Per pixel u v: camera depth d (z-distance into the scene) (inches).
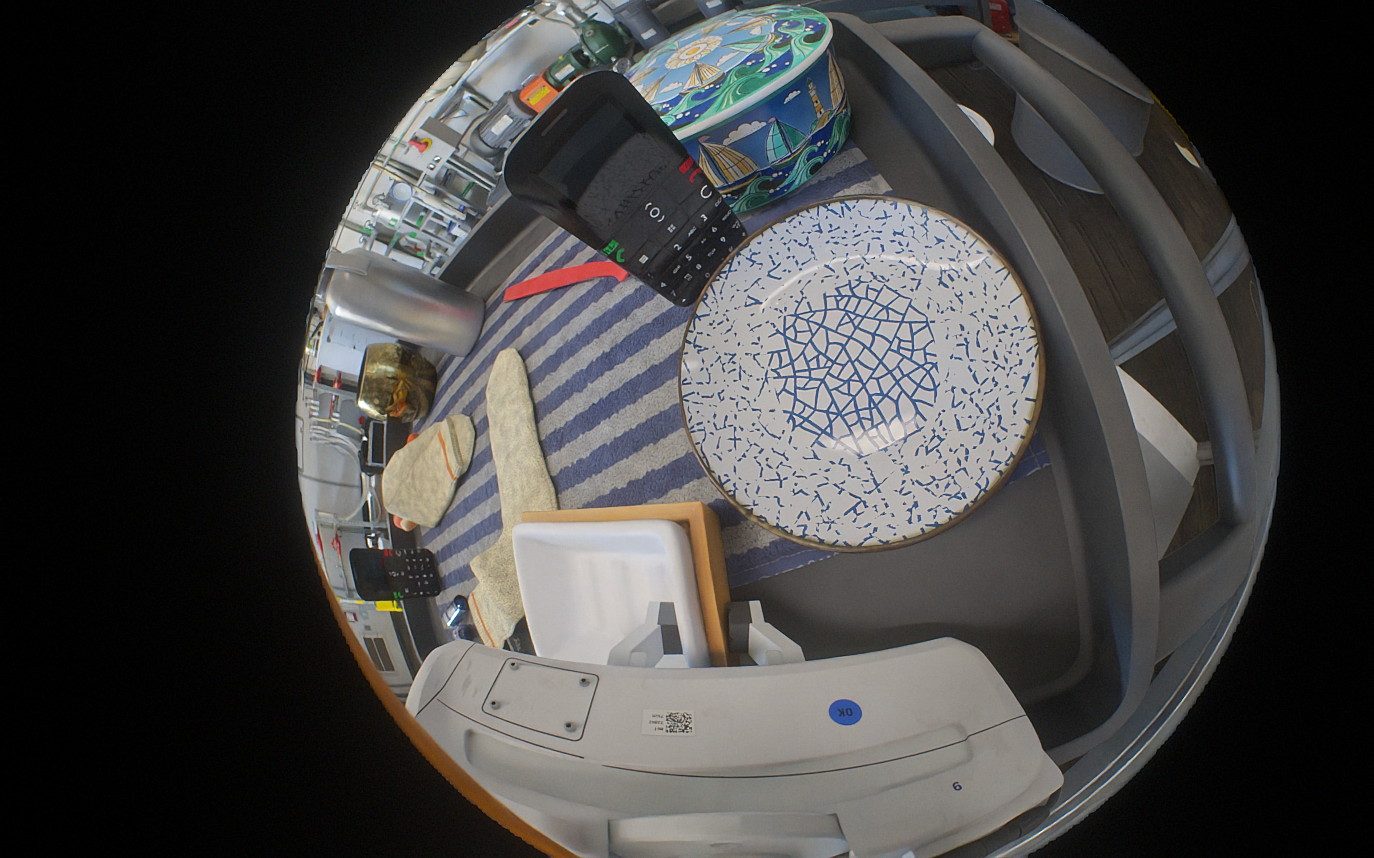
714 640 5.41
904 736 3.16
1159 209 3.95
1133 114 15.84
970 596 5.63
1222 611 3.16
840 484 6.01
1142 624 3.18
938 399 5.77
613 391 8.39
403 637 82.67
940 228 5.60
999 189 4.59
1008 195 4.53
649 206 5.23
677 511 5.73
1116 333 30.01
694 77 5.06
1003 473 4.74
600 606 6.77
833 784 2.65
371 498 97.62
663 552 6.28
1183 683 3.12
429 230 49.54
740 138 5.61
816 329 6.58
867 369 6.20
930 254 5.87
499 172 43.54
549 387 9.25
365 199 29.21
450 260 10.85
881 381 6.10
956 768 2.62
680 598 5.07
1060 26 10.56
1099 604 4.43
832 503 5.89
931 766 2.77
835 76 5.59
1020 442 4.73
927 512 5.21
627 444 8.05
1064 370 4.59
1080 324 4.06
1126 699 2.95
